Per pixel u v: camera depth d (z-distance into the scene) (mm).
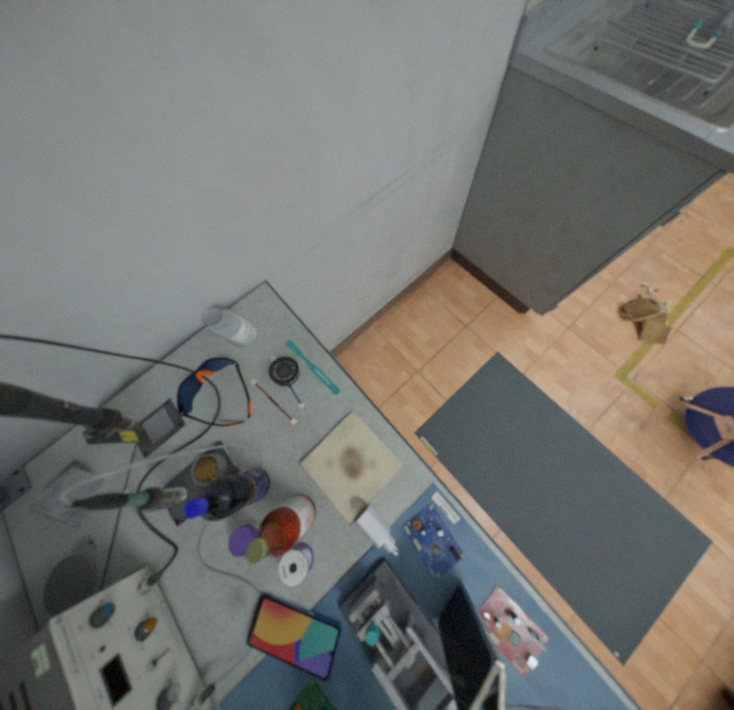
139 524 484
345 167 601
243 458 505
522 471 1169
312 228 664
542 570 1057
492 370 1315
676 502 1093
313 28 389
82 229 373
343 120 519
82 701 302
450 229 1264
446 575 424
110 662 340
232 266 584
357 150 591
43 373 473
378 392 1328
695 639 963
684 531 1059
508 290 1326
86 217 367
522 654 387
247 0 327
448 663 328
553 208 888
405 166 735
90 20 266
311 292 856
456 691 291
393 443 492
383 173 697
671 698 922
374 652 391
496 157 920
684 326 1310
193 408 543
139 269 460
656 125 590
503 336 1366
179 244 475
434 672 379
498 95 792
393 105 572
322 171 568
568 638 390
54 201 336
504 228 1094
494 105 814
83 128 311
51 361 468
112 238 403
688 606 992
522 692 375
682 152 590
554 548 1075
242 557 455
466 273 1495
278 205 554
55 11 251
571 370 1288
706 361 1252
